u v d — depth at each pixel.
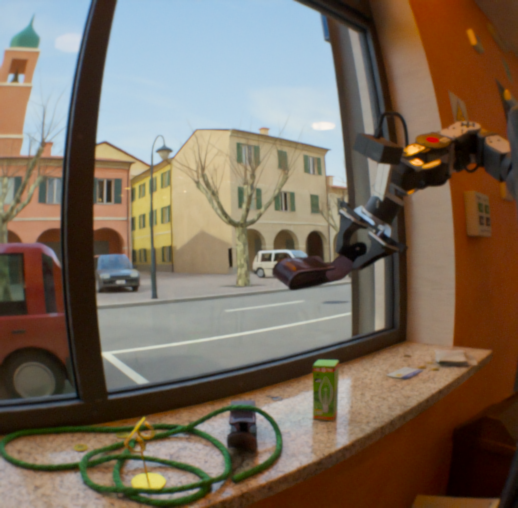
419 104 1.076
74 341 0.578
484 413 1.046
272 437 0.563
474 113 1.256
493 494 0.821
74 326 0.579
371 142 0.545
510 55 2.139
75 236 0.584
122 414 0.620
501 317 1.363
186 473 0.446
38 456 0.439
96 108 0.597
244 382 0.784
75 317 0.581
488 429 0.891
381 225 0.656
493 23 1.963
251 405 0.586
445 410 1.036
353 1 1.048
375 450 0.801
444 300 1.061
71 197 0.578
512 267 1.470
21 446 0.458
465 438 0.953
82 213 0.591
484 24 1.749
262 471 0.454
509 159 0.537
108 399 0.608
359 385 0.789
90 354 0.593
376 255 0.631
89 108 0.589
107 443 0.520
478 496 0.871
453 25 1.289
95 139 0.600
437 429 1.011
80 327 0.585
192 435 0.572
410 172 0.595
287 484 0.444
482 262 1.192
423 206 1.108
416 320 1.141
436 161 0.589
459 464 0.965
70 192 0.577
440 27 1.169
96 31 0.580
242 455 0.503
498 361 1.373
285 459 0.486
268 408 0.691
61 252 0.590
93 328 0.599
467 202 1.081
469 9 1.578
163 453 0.503
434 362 0.895
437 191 1.064
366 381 0.811
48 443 0.488
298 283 0.605
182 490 0.381
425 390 0.707
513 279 1.483
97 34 0.582
